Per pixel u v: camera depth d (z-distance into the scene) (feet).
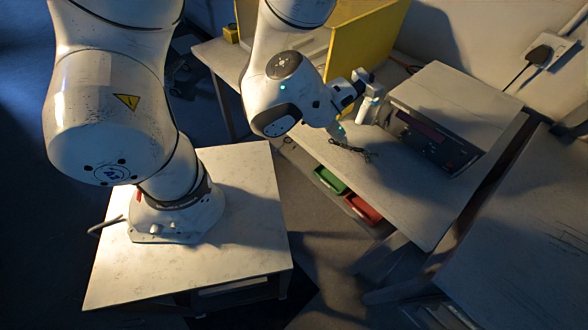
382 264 4.250
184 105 6.465
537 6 2.311
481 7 2.615
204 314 3.458
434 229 1.915
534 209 2.057
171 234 1.672
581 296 1.669
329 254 4.315
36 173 5.057
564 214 2.040
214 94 6.780
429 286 2.123
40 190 4.831
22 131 5.713
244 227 1.753
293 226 4.596
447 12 2.865
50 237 4.299
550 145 2.511
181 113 6.281
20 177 4.986
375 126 2.575
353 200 4.047
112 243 1.651
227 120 4.523
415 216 1.975
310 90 1.383
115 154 0.678
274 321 3.683
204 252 1.639
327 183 4.095
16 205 4.626
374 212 3.933
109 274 1.537
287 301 3.848
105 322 3.602
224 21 6.878
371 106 2.764
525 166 2.332
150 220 1.507
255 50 1.474
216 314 3.708
